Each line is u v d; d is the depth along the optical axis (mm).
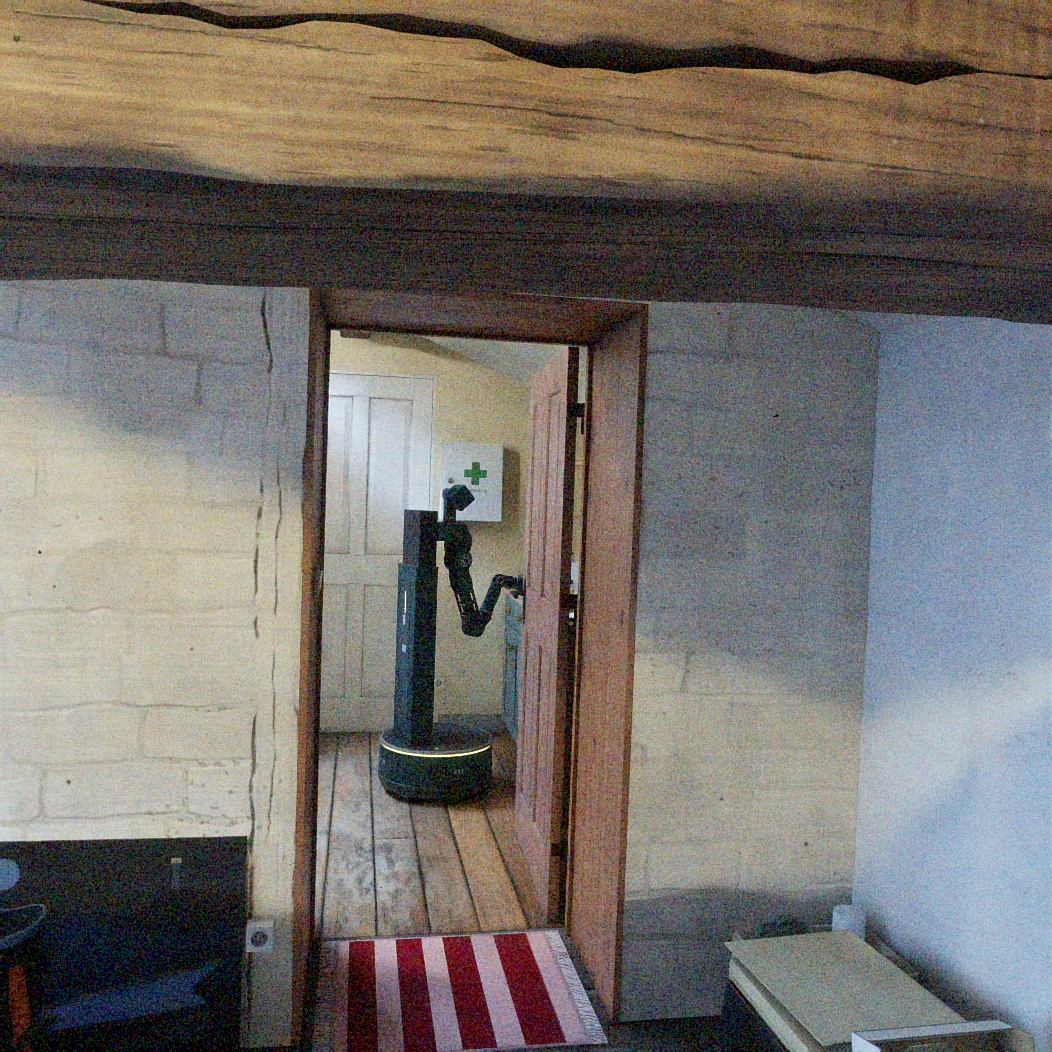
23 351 2058
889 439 2373
